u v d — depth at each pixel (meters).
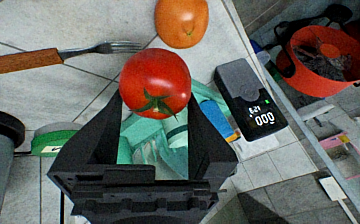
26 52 0.181
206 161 0.112
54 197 0.403
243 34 0.281
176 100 0.133
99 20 0.181
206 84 0.393
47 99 0.260
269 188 1.126
